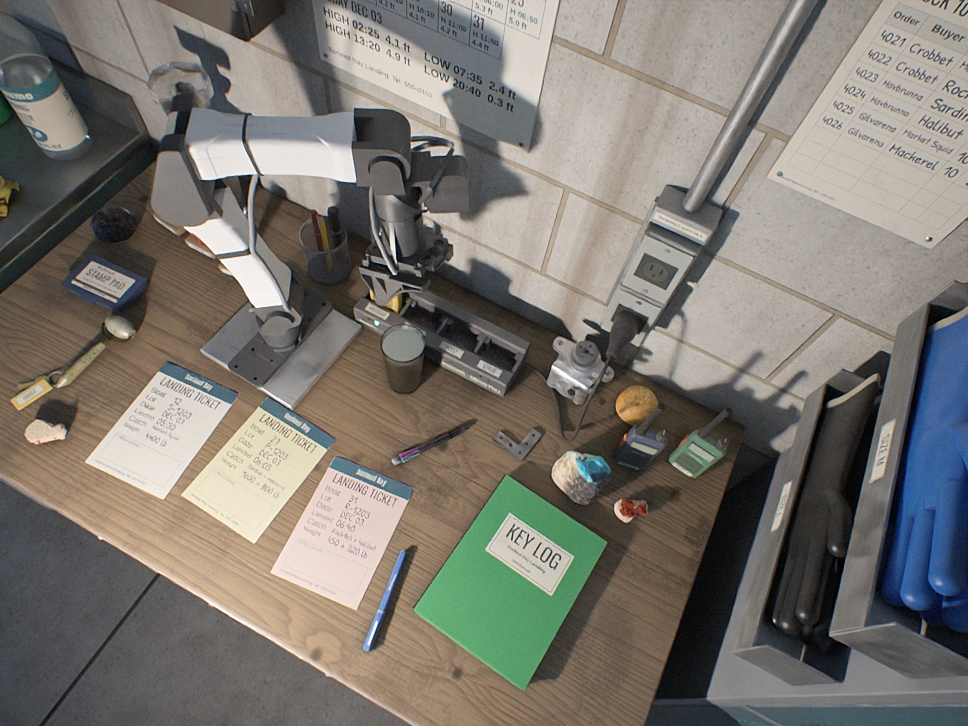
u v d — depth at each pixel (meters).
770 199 0.763
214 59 1.042
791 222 0.774
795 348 0.937
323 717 1.612
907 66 0.584
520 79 0.791
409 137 0.743
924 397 0.631
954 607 0.512
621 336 0.932
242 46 0.987
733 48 0.647
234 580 0.925
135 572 1.722
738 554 1.113
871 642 0.536
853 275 0.792
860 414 0.771
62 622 1.646
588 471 0.957
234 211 0.826
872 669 0.623
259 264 0.888
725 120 0.712
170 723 1.570
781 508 0.808
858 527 0.610
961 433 0.549
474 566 0.954
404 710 0.871
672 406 1.143
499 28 0.749
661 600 0.979
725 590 1.089
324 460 1.024
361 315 1.112
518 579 0.952
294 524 0.971
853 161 0.676
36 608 1.655
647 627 0.958
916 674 0.544
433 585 0.934
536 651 0.908
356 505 0.995
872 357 0.882
